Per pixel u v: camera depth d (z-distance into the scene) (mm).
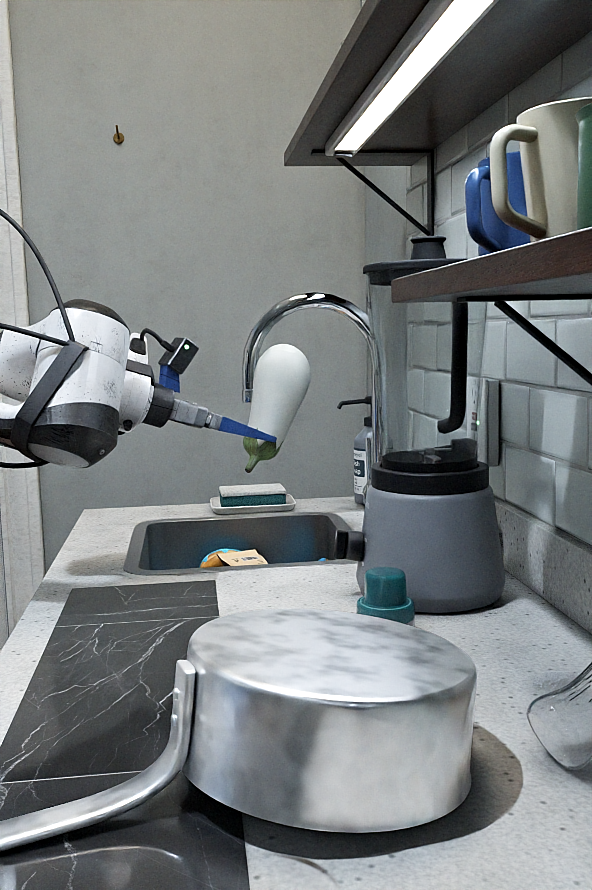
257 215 1900
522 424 1037
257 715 509
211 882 482
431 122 1169
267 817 505
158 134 1854
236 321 1923
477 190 715
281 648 578
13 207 1819
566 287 573
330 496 1999
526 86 987
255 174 1888
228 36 1846
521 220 616
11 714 707
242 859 502
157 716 692
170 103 1849
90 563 1169
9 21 1791
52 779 598
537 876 483
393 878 484
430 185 1361
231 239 1899
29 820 530
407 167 1514
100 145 1842
